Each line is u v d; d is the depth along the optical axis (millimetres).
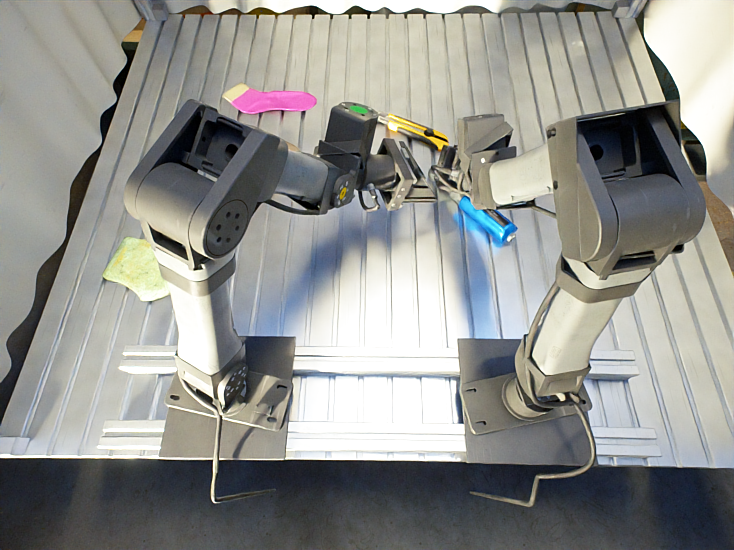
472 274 792
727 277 782
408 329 748
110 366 729
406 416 686
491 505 1348
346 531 1324
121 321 764
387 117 947
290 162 450
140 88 1013
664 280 781
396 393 702
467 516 1337
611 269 359
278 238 831
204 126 387
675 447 665
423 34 1078
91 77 923
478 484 1374
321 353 691
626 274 369
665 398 693
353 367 681
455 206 857
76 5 899
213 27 1100
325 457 663
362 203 683
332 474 1392
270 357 684
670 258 800
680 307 759
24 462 1425
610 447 626
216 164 404
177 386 657
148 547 1316
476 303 767
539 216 844
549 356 485
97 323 762
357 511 1346
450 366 679
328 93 996
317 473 1394
